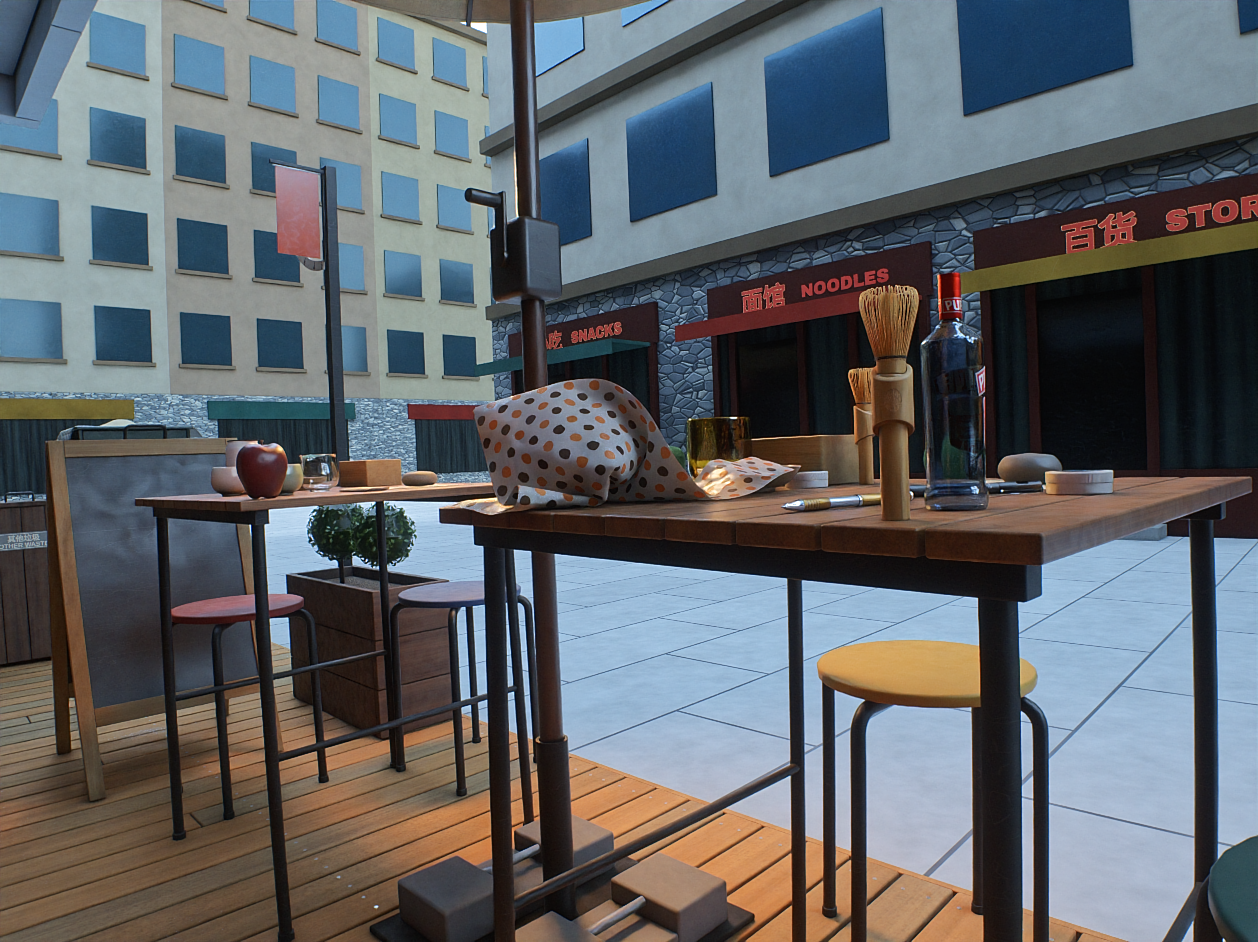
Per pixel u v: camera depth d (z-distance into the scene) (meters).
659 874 1.265
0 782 1.897
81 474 1.938
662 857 1.320
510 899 0.798
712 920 1.213
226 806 1.685
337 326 2.742
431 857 1.508
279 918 1.232
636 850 0.921
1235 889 0.508
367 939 1.239
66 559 1.865
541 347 1.217
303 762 2.025
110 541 1.948
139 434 3.475
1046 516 0.443
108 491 1.972
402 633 2.229
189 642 2.017
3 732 2.288
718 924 1.223
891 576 0.455
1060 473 0.611
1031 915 1.224
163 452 2.082
